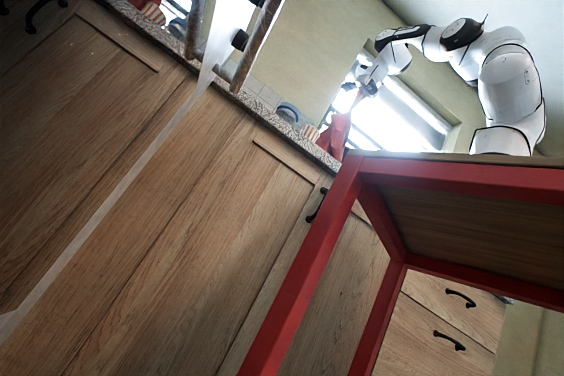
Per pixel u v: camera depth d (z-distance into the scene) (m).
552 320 2.054
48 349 0.595
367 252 0.930
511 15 1.809
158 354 0.671
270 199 0.840
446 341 0.973
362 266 0.914
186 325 0.702
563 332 1.967
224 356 0.721
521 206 0.479
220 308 0.738
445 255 0.744
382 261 0.945
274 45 1.674
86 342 0.619
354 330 0.864
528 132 0.631
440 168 0.470
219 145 0.805
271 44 1.668
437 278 1.007
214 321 0.727
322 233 0.505
